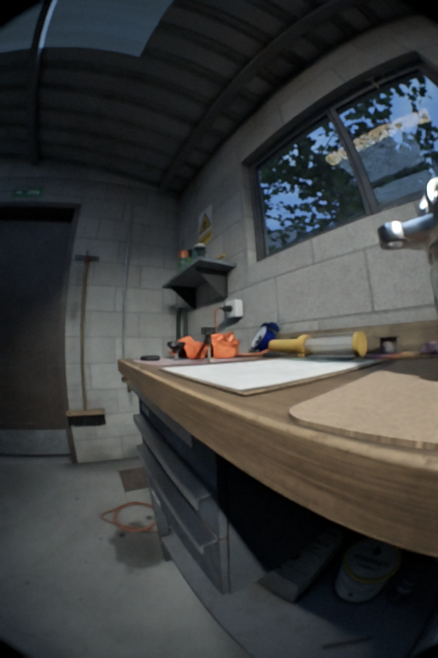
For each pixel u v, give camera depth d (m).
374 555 0.315
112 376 1.594
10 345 1.274
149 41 0.444
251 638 0.190
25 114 0.667
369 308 0.577
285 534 0.334
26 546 0.433
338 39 0.325
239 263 1.135
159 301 1.838
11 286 1.285
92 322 1.535
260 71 0.697
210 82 0.790
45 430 1.372
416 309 0.453
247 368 0.318
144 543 0.705
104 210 1.586
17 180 1.114
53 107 0.745
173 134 1.254
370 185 0.567
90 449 1.435
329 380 0.201
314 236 0.803
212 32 0.422
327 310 0.708
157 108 0.998
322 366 0.293
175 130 1.189
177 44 0.495
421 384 0.121
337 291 0.672
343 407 0.103
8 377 1.244
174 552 0.545
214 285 1.195
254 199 1.102
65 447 1.445
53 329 1.489
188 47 0.523
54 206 1.341
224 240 1.259
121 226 1.671
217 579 0.260
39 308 1.427
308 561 0.388
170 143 1.316
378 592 0.230
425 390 0.105
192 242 1.650
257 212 1.093
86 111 0.893
